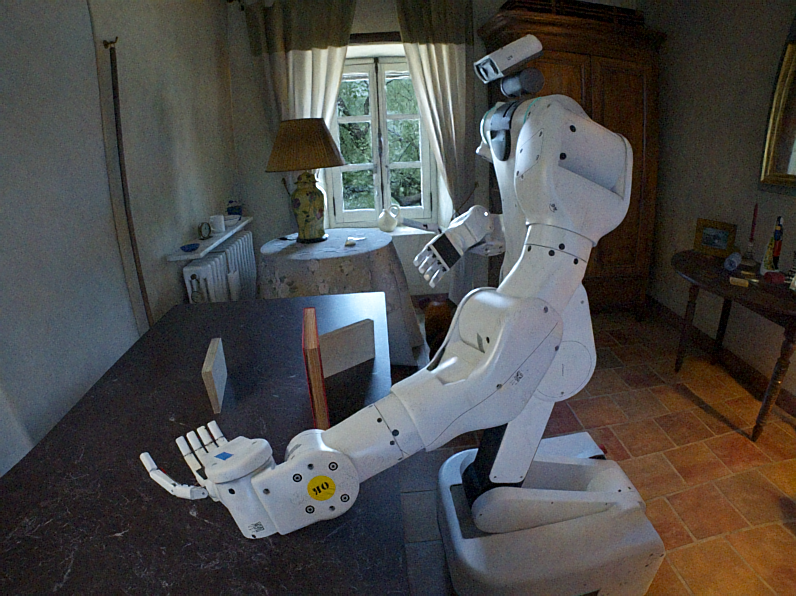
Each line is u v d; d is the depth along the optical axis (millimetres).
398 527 611
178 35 1826
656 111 2439
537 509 965
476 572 875
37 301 965
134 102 1485
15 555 507
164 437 813
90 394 956
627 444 1758
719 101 2068
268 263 2310
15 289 881
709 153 2253
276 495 416
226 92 2677
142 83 1532
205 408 921
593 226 497
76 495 625
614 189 528
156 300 1737
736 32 1856
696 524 1257
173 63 1812
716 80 2055
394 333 2512
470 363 499
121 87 1370
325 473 429
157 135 1724
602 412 2010
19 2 893
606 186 532
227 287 2241
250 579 511
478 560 905
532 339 473
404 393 486
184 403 938
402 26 2579
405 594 495
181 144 2000
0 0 850
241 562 538
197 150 2222
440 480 1186
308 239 2500
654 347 2590
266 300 1576
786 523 1196
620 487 1070
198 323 1392
